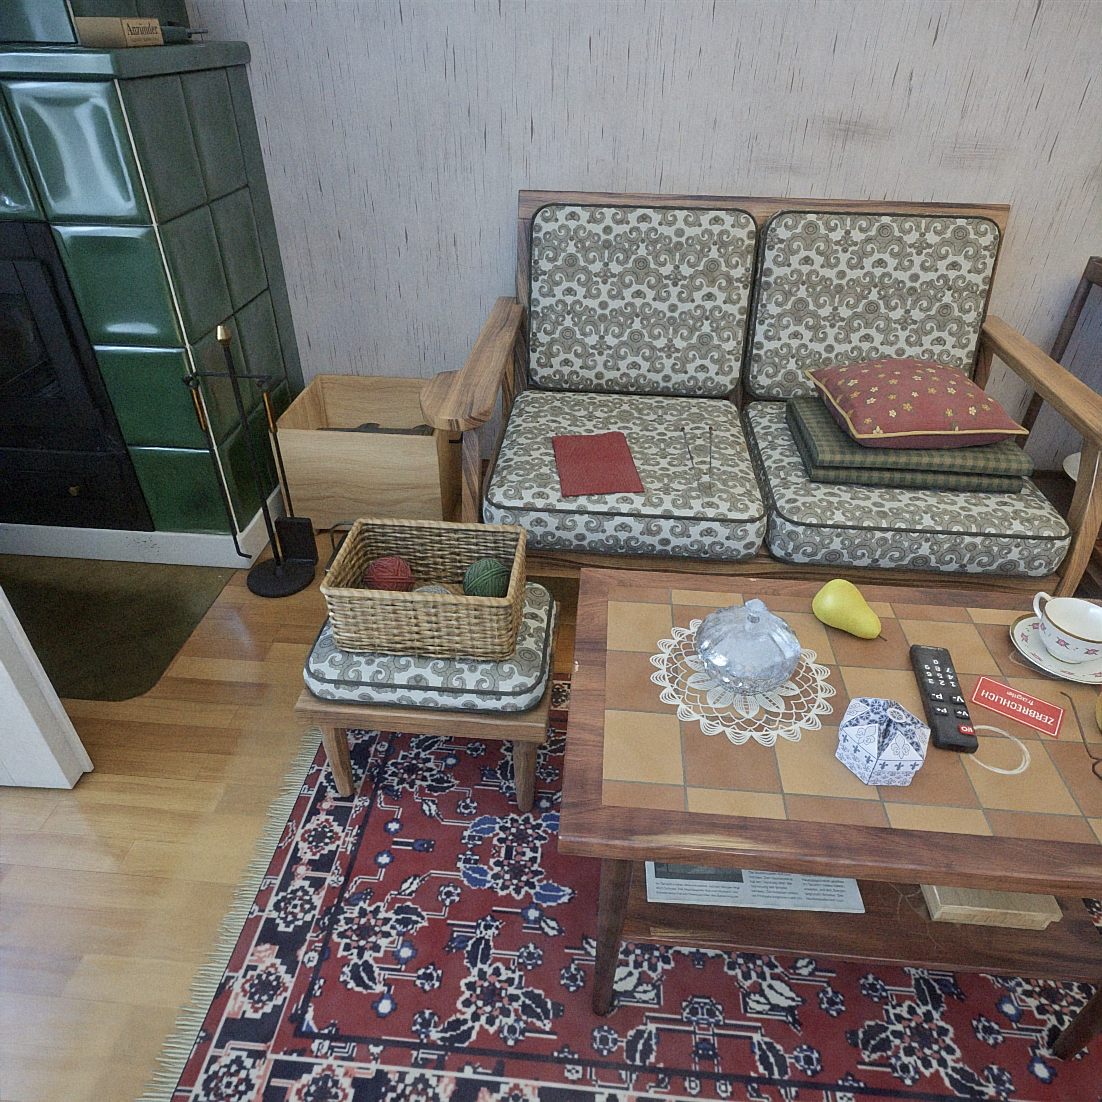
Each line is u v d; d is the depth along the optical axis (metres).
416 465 1.964
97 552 2.010
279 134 1.911
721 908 1.055
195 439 1.789
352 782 1.410
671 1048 1.078
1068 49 1.679
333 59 1.807
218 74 1.707
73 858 1.314
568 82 1.794
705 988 1.146
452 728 1.241
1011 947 1.015
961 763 0.873
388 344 2.208
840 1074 1.054
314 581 1.962
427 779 1.452
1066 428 2.182
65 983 1.145
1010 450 1.544
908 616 1.088
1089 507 1.460
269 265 2.017
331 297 2.142
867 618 1.025
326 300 2.148
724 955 1.186
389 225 2.016
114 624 1.812
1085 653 0.965
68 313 1.631
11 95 1.396
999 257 1.936
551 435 1.745
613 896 0.916
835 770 0.863
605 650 1.022
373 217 2.008
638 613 1.085
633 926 1.032
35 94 1.392
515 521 1.528
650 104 1.806
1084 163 1.801
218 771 1.468
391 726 1.251
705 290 1.829
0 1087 1.034
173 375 1.702
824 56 1.723
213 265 1.742
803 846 0.784
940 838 0.794
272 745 1.522
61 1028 1.095
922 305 1.805
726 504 1.511
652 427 1.800
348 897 1.256
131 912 1.237
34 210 1.513
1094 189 1.830
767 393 1.910
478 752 1.507
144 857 1.317
